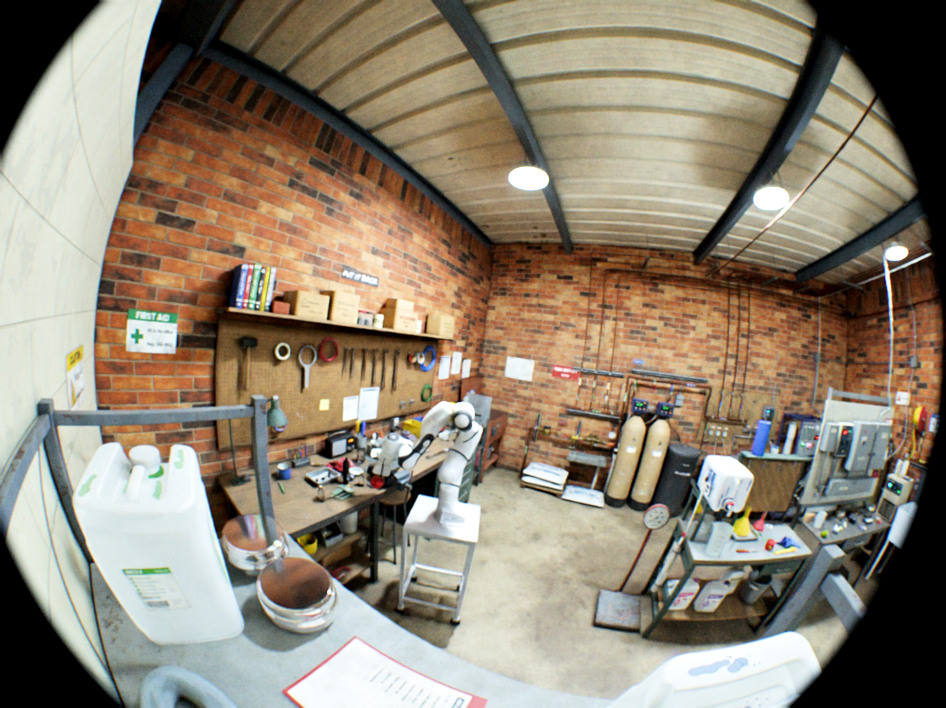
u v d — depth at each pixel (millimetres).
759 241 1844
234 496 1067
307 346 1724
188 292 1014
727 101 677
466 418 1323
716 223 1969
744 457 1162
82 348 391
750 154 934
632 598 1290
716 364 2675
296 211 1524
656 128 1229
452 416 1358
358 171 1891
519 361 4102
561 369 3790
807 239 1206
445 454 2328
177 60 397
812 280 1694
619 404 3355
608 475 3327
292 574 427
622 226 2856
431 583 1663
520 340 4115
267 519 585
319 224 1704
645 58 731
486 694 247
